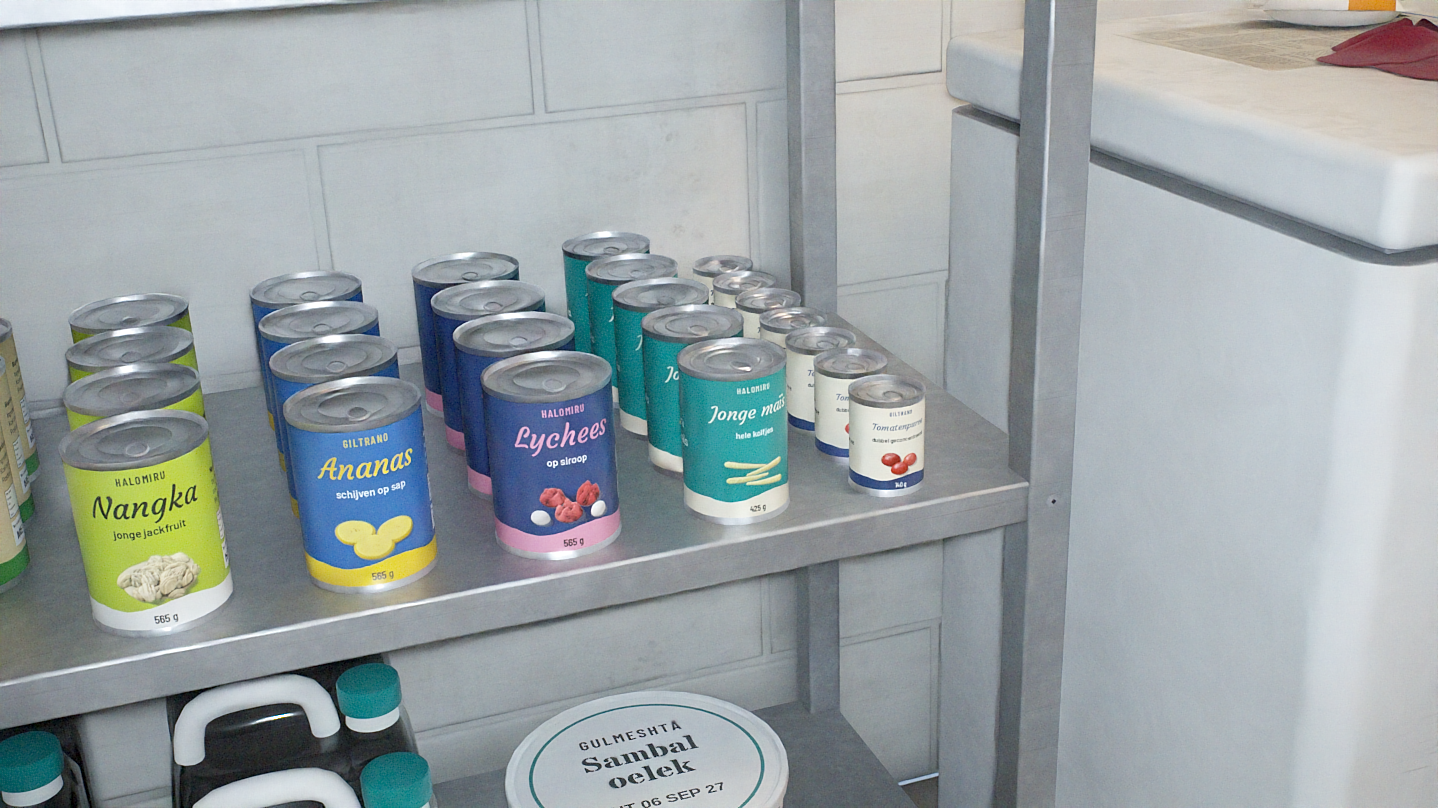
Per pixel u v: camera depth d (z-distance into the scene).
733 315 1.158
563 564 1.027
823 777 1.540
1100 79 1.173
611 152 1.423
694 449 1.067
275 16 1.285
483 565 1.030
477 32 1.345
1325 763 1.056
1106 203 1.181
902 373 1.334
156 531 0.935
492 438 1.023
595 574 1.025
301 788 1.083
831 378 1.143
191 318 1.344
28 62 1.235
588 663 1.595
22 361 1.308
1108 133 1.164
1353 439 0.973
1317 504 1.007
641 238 1.356
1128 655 1.251
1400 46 1.189
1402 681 1.044
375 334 1.151
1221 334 1.073
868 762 1.561
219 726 1.233
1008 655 1.195
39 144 1.256
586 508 1.029
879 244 1.550
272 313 1.167
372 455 0.969
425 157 1.366
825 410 1.156
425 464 1.011
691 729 1.299
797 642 1.647
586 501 1.027
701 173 1.460
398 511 0.990
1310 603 1.029
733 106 1.449
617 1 1.378
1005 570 1.177
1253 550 1.077
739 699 1.675
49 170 1.268
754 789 1.220
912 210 1.550
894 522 1.093
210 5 0.829
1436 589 1.025
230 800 1.069
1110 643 1.275
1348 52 1.202
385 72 1.330
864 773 1.544
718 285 1.356
